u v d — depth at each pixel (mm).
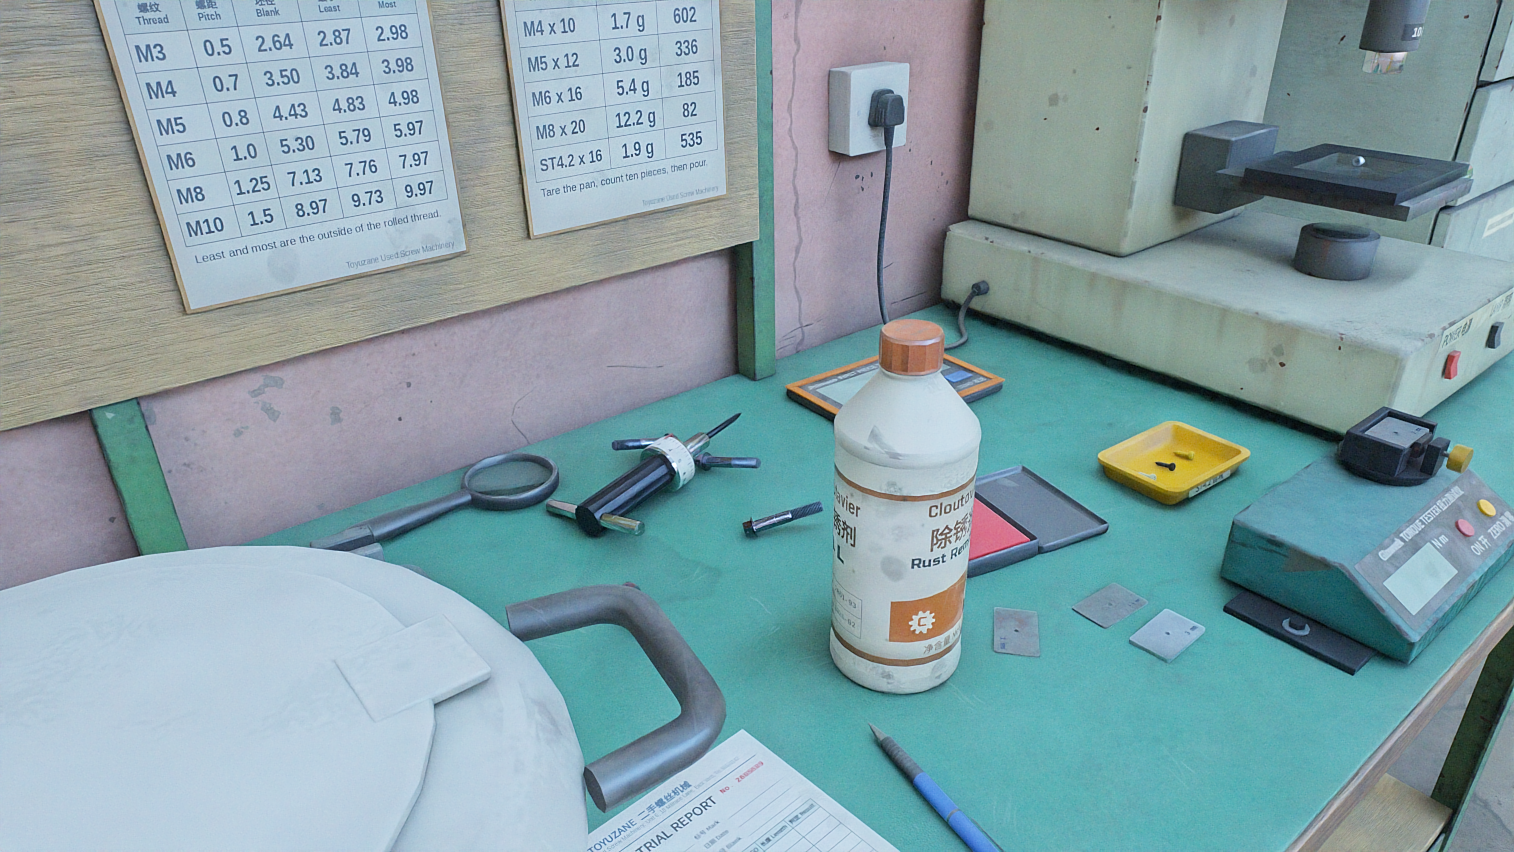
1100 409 1001
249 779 176
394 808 169
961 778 579
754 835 546
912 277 1247
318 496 853
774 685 652
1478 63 1121
